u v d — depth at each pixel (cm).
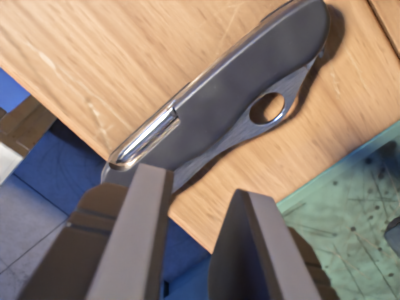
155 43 13.1
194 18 12.8
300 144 15.4
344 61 13.8
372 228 17.7
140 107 14.2
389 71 14.1
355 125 15.2
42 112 41.0
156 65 13.5
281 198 16.7
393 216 17.4
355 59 13.8
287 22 11.5
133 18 12.6
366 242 18.1
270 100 14.4
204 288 122.7
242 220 5.8
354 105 14.7
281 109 13.7
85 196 5.5
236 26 13.0
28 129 35.8
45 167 116.1
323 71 14.0
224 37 13.1
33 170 116.4
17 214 124.0
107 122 14.4
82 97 13.9
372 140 15.4
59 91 13.7
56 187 119.9
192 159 14.4
